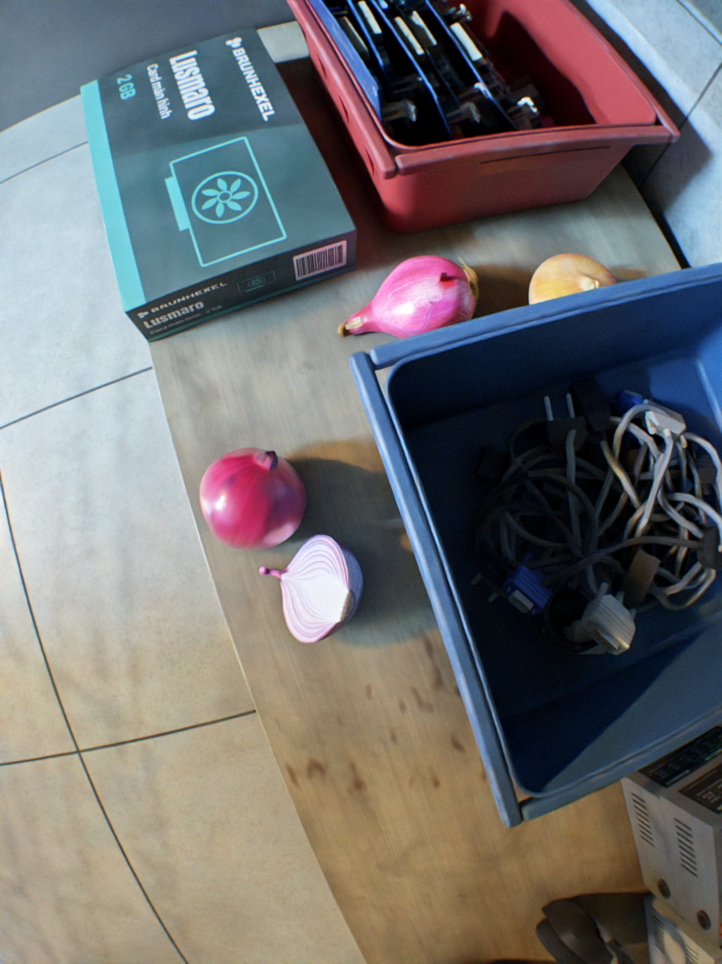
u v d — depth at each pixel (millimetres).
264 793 622
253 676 477
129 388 690
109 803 616
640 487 498
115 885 597
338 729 471
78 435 682
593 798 460
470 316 484
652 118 399
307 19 408
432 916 442
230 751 630
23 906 582
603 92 448
